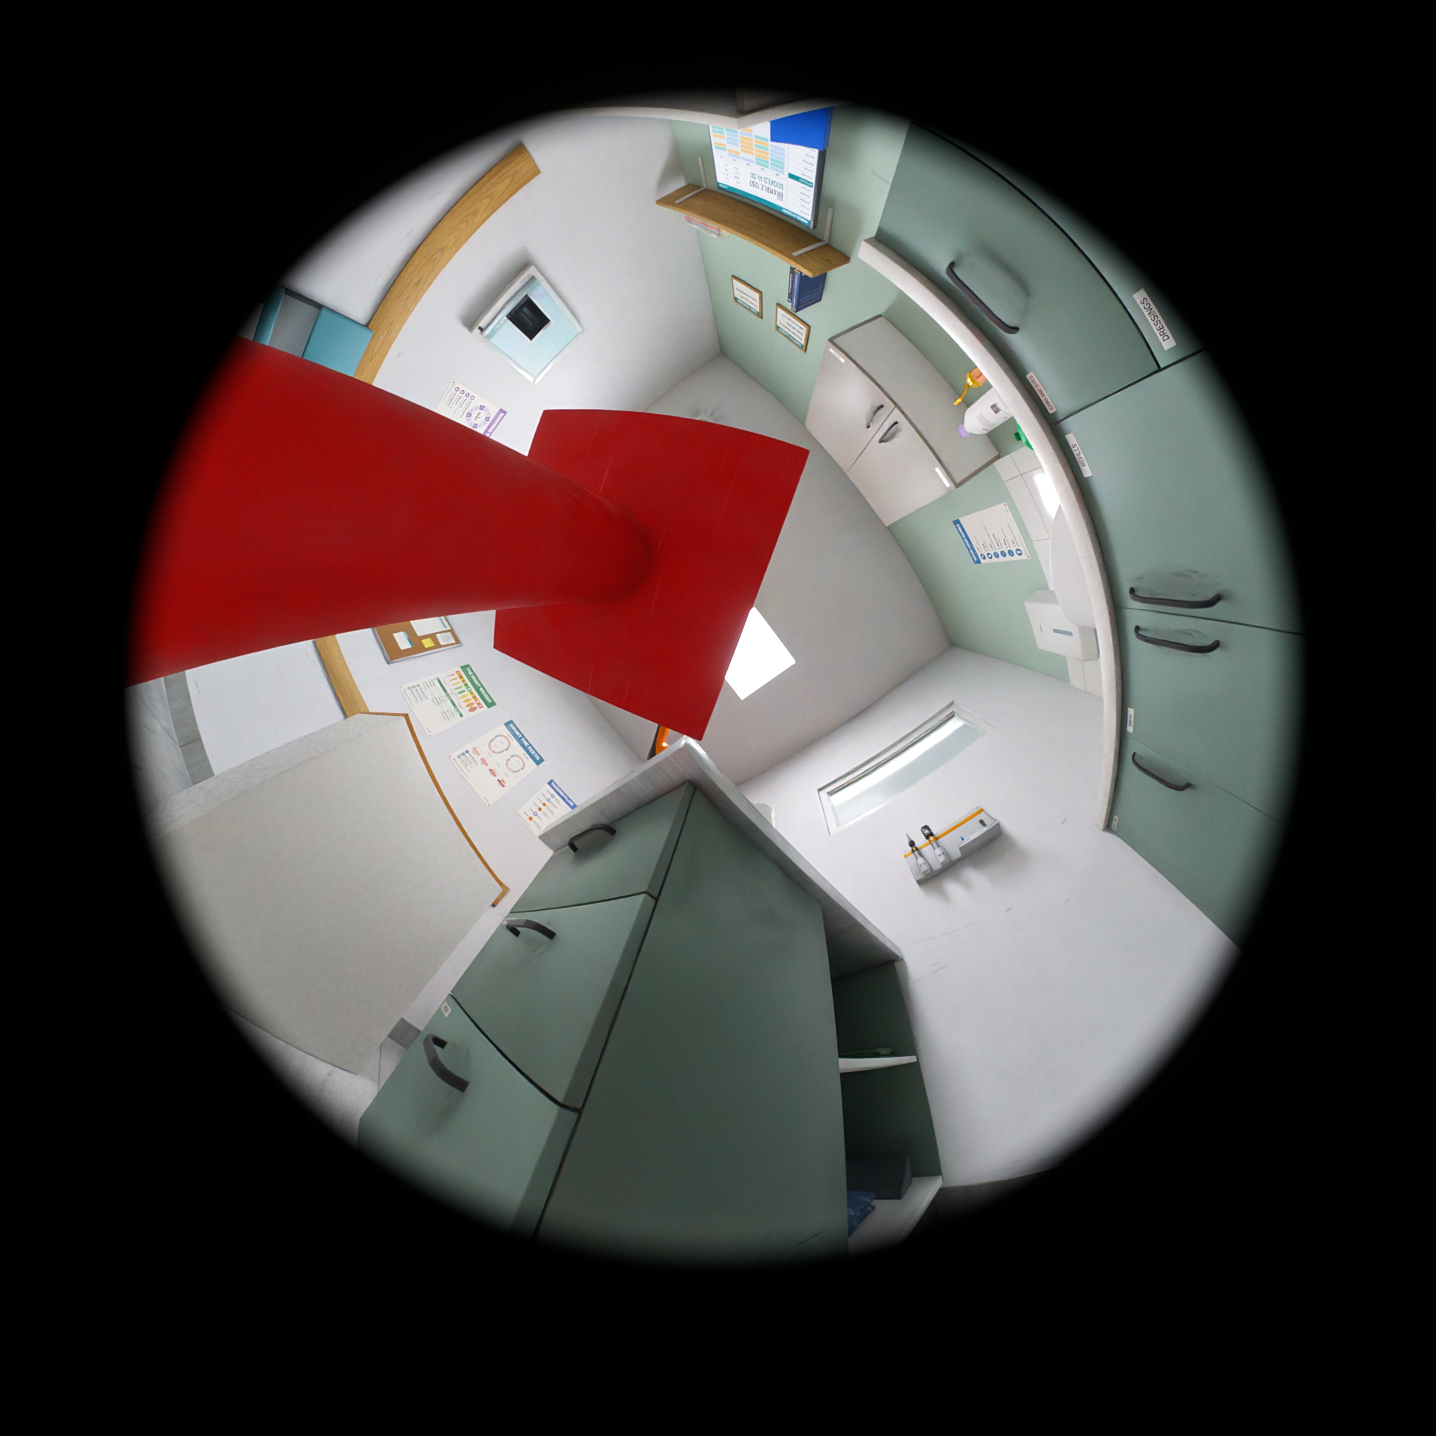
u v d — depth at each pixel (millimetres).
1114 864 286
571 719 2305
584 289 581
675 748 452
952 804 1005
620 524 198
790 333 873
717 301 929
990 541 939
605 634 292
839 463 1242
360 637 953
